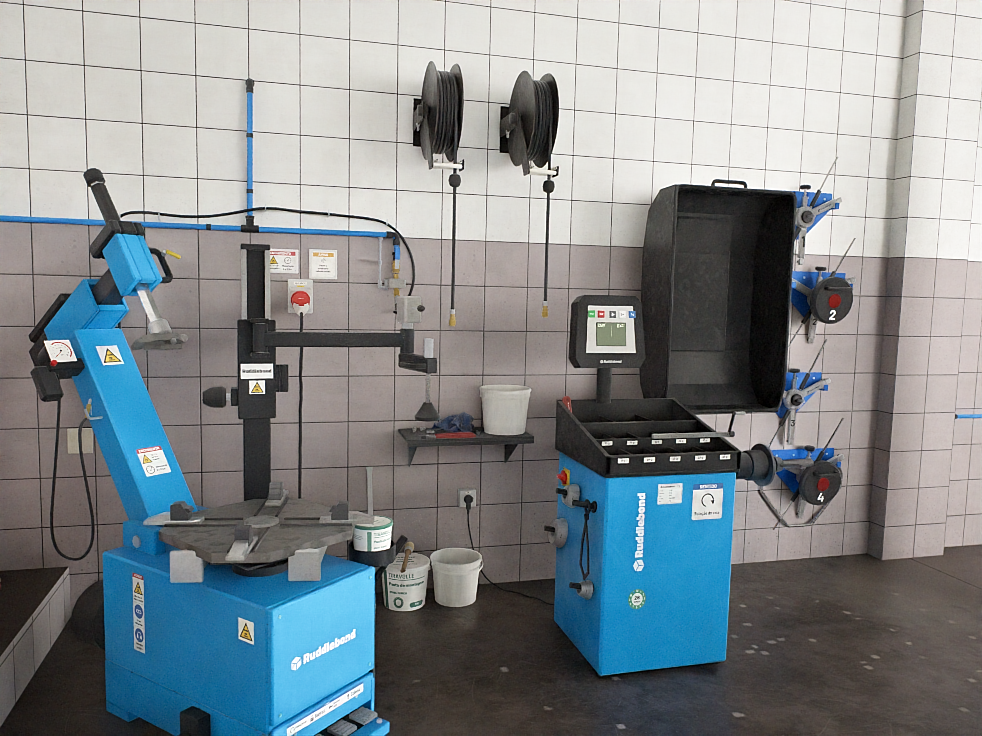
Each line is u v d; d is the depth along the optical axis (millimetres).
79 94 2974
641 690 2671
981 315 4227
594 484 2767
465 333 3472
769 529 4004
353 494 3411
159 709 2305
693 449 2871
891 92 3932
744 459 3009
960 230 4001
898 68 3929
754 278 3664
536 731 2406
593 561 2779
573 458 2932
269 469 2716
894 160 3978
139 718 2427
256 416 2658
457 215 3408
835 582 3740
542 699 2597
